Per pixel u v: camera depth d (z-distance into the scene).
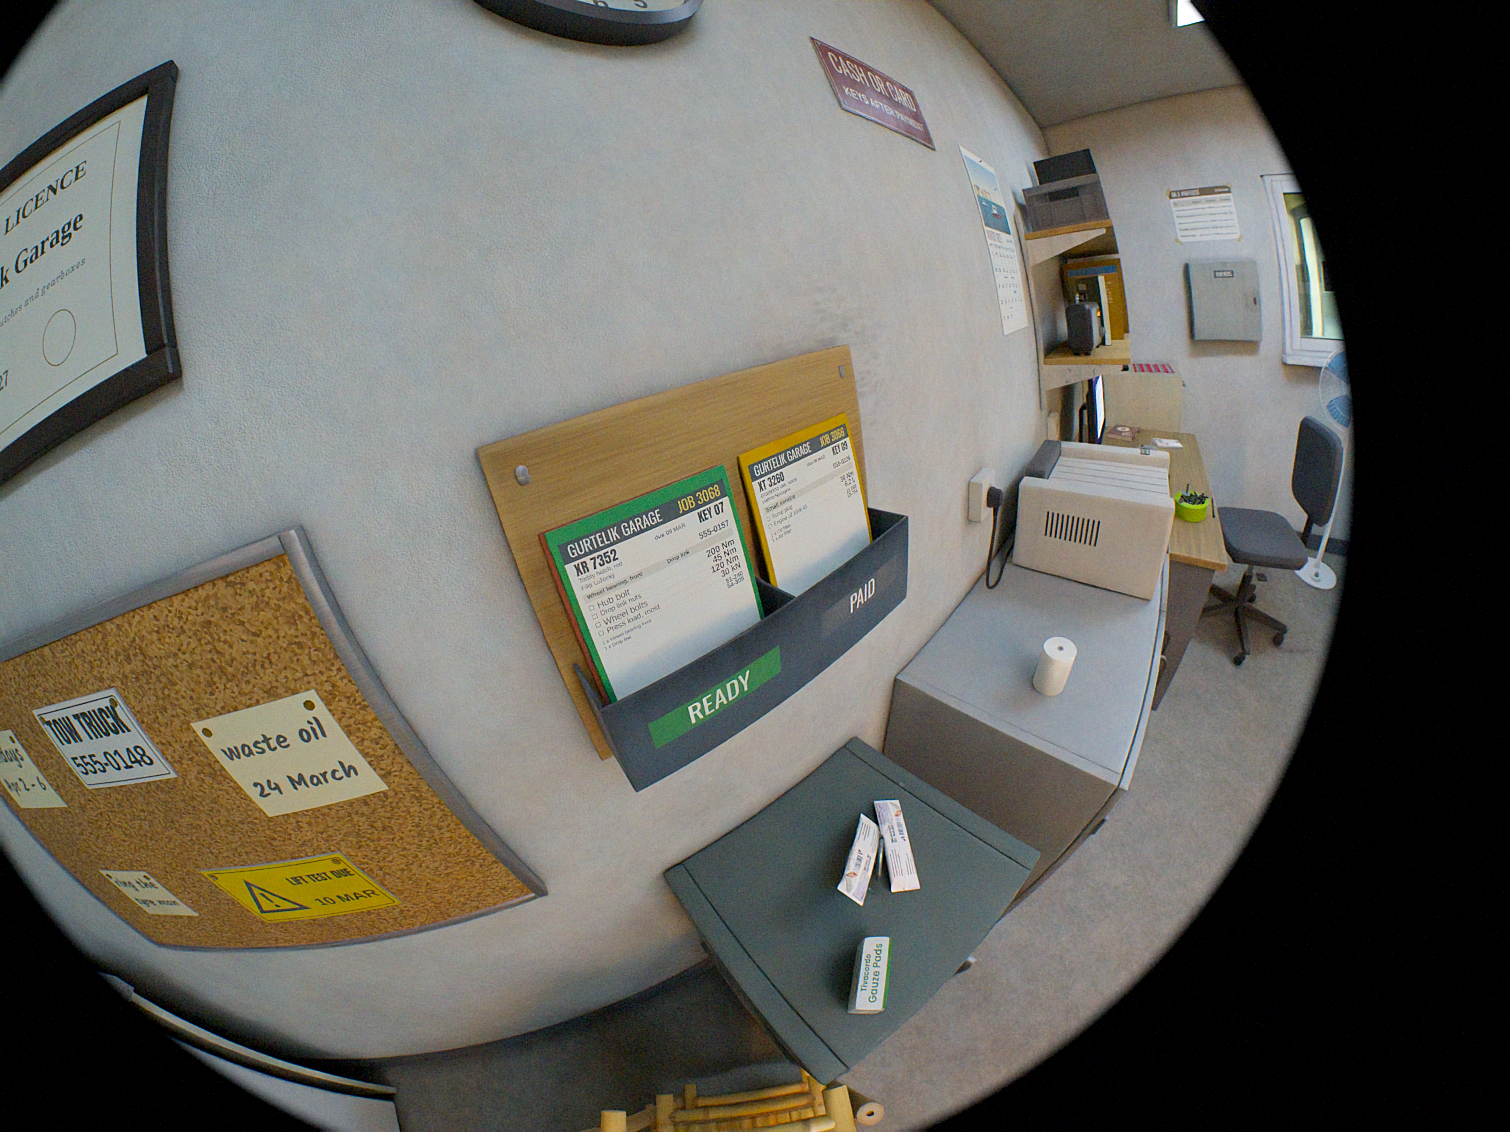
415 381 0.260
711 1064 0.300
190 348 0.186
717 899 0.360
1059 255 1.093
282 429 0.225
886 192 0.451
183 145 0.148
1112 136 0.835
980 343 0.610
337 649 0.236
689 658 0.321
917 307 0.493
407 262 0.246
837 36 0.401
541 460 0.287
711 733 0.299
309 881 0.218
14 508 0.106
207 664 0.194
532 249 0.281
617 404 0.316
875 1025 0.127
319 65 0.183
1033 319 0.813
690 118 0.318
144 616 0.169
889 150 0.454
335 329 0.233
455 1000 0.312
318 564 0.243
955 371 0.560
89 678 0.136
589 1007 0.450
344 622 0.247
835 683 0.502
